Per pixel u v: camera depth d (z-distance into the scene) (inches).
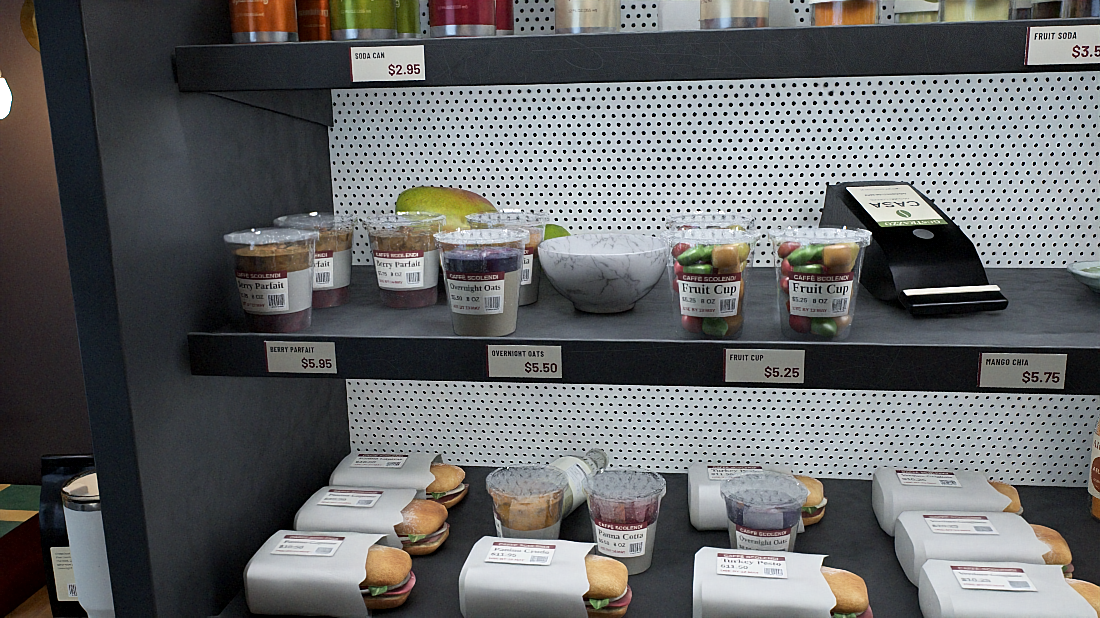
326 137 47.64
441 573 39.33
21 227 55.74
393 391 50.33
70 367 57.30
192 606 35.11
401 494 42.12
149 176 32.03
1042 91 42.68
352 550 37.03
